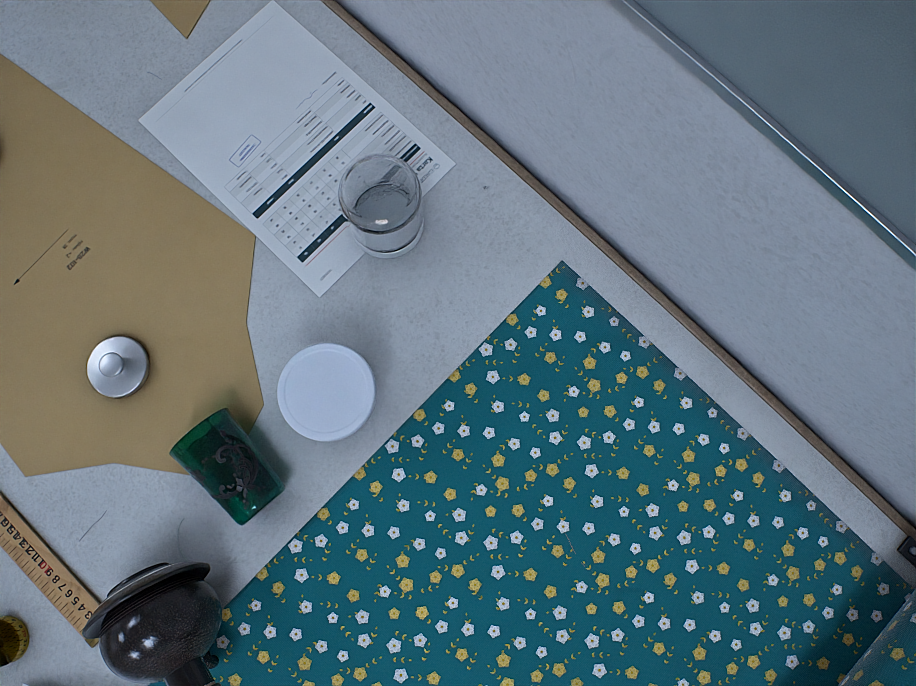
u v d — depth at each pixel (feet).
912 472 2.141
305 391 2.051
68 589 2.277
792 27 1.179
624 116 1.864
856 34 1.093
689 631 2.285
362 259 2.479
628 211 2.270
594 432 2.386
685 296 2.436
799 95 1.287
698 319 2.499
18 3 2.635
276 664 2.262
